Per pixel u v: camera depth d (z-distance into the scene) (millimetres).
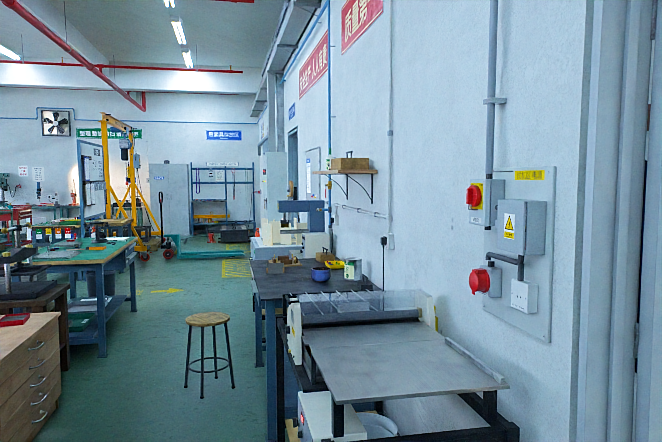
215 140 13245
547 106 1431
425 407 2375
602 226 1276
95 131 12649
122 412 3248
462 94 1935
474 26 1834
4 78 9524
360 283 2932
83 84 9793
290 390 3106
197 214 13317
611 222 1280
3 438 2485
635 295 1312
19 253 3555
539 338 1472
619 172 1264
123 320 5319
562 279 1384
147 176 12988
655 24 1247
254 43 8549
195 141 13147
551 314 1434
